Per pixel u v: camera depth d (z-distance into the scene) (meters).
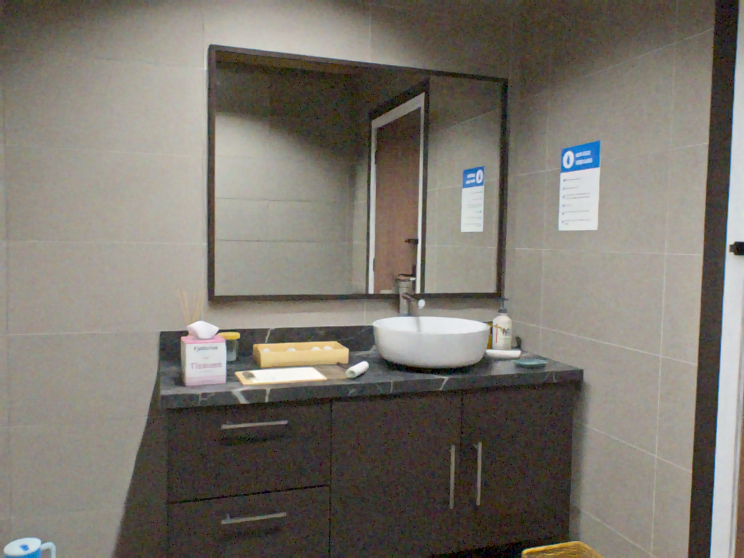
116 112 2.018
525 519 2.055
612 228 1.986
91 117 1.994
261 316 2.212
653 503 1.822
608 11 2.003
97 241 2.023
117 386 2.070
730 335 1.575
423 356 1.922
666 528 1.775
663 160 1.784
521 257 2.489
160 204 2.079
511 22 2.465
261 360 2.000
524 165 2.467
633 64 1.897
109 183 2.024
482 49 2.431
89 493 2.062
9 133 1.922
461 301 2.469
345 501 1.843
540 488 2.067
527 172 2.447
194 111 2.096
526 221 2.454
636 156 1.886
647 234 1.843
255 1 2.139
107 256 2.035
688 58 1.699
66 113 1.970
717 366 1.611
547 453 2.068
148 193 2.064
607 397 2.010
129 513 2.107
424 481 1.925
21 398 1.978
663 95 1.784
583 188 2.116
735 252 1.536
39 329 1.983
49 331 1.993
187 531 1.698
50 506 2.025
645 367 1.852
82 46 1.974
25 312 1.967
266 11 2.153
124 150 2.032
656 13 1.809
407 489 1.907
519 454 2.032
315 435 1.801
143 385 2.096
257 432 1.745
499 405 1.996
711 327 1.628
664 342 1.782
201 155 2.112
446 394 1.931
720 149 1.601
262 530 1.766
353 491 1.850
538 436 2.052
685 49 1.709
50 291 1.987
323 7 2.217
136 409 2.094
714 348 1.619
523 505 2.049
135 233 2.059
